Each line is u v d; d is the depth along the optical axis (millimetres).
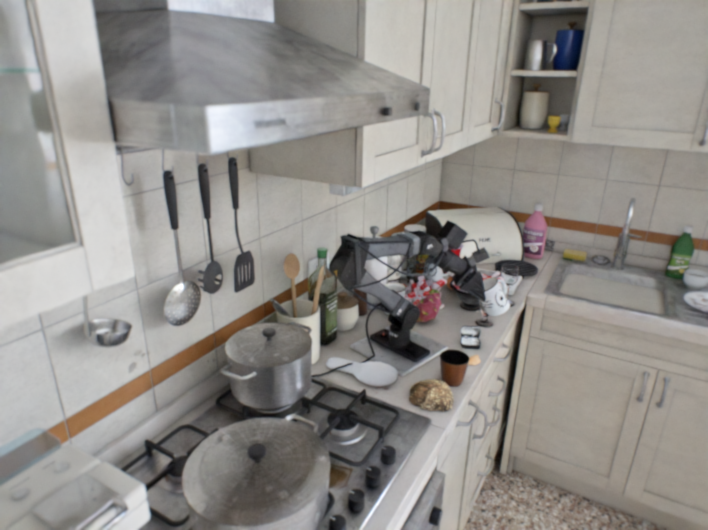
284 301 1540
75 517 663
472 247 2175
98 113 557
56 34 502
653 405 1821
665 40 1665
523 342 2002
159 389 1163
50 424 941
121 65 619
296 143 1182
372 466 1033
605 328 1821
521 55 2067
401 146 1290
